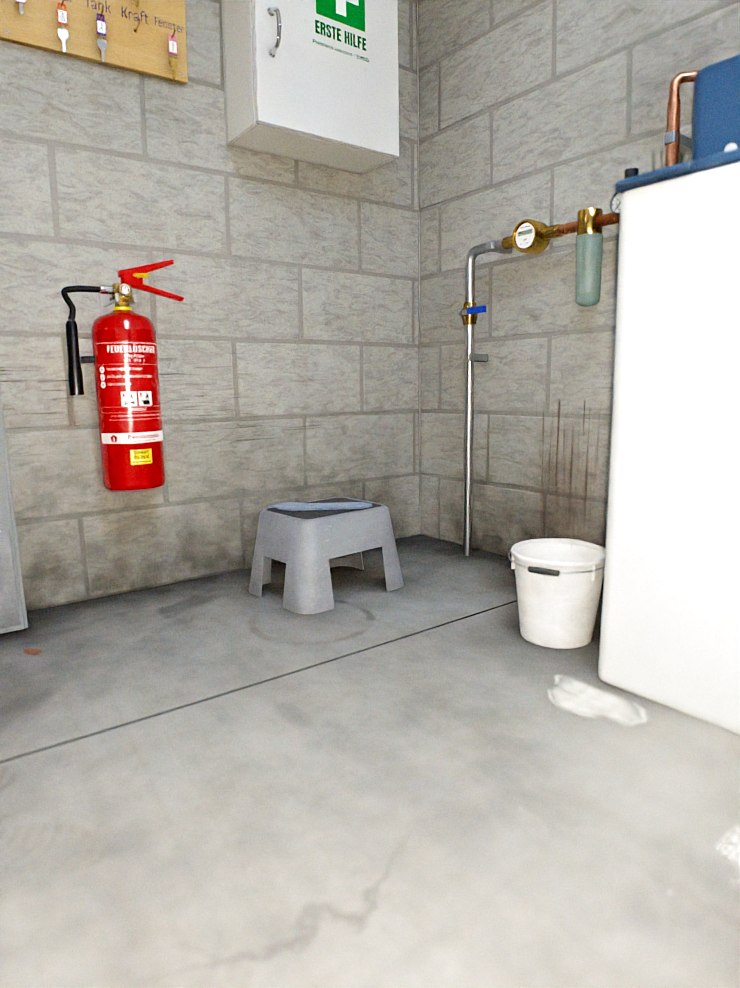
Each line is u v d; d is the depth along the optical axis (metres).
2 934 0.595
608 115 1.512
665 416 0.969
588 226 1.493
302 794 0.822
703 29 1.304
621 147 1.497
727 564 0.917
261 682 1.146
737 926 0.591
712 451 0.917
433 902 0.639
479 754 0.907
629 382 1.011
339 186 1.900
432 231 2.055
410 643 1.314
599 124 1.535
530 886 0.657
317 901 0.643
